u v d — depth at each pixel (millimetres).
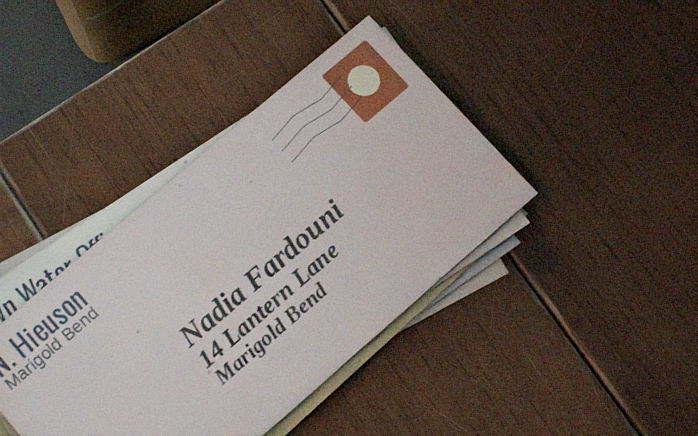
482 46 685
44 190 669
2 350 641
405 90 668
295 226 653
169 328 643
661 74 682
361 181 658
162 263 649
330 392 642
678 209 668
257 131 663
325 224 654
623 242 664
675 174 672
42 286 650
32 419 635
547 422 646
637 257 663
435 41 685
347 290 647
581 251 663
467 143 663
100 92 679
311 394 641
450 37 686
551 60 683
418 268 649
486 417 647
